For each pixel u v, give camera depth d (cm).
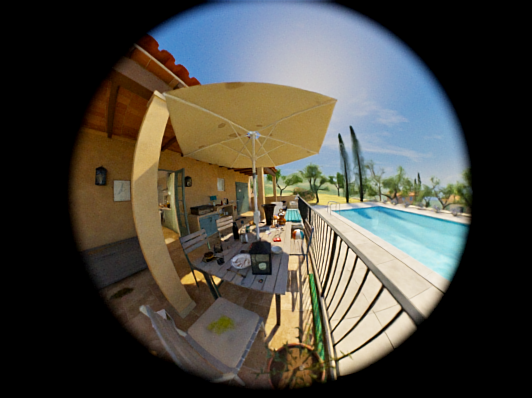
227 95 37.5
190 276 96.1
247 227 132.3
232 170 486.7
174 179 201.0
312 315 50.8
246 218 464.0
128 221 82.0
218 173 381.4
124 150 72.1
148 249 38.1
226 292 83.4
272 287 44.3
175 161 196.6
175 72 37.2
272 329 41.5
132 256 57.6
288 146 131.7
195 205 264.2
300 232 219.0
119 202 69.3
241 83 29.8
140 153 37.2
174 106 31.9
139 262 64.7
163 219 258.9
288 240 106.3
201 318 27.0
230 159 159.4
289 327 42.3
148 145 42.2
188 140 71.9
